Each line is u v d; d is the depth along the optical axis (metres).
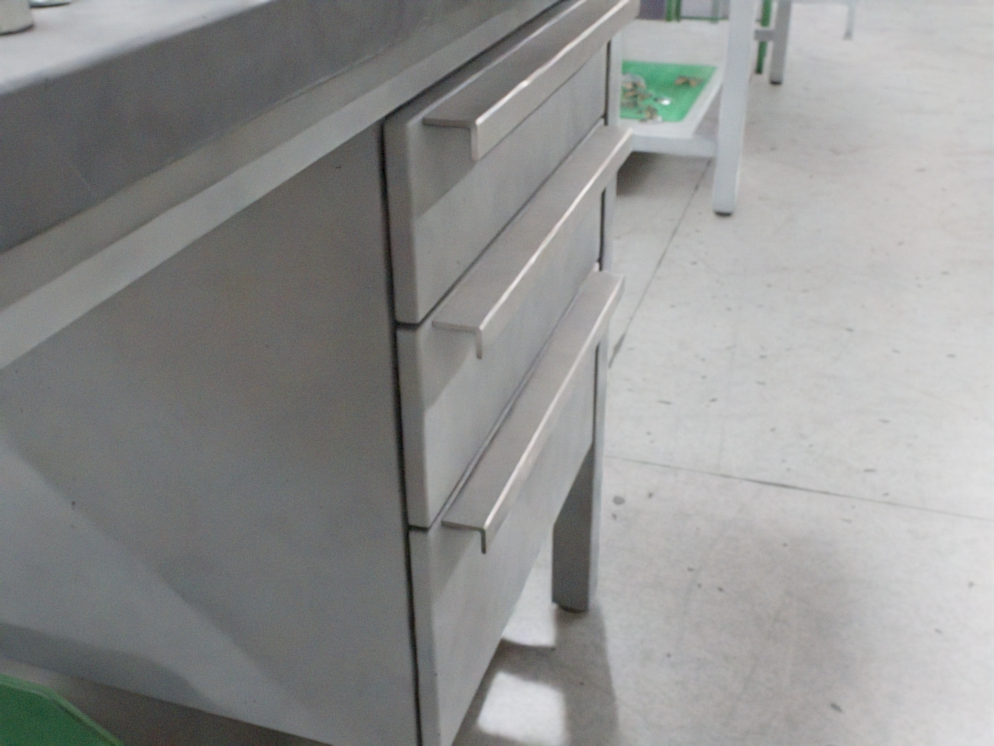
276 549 0.745
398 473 0.679
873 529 1.479
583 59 0.776
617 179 2.784
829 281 2.206
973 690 1.217
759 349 1.948
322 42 0.404
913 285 2.183
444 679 0.777
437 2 0.507
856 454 1.642
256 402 0.687
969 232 2.432
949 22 4.490
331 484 0.700
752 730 1.170
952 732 1.164
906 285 2.184
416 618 0.737
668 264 2.293
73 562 0.823
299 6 0.384
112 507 0.779
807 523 1.492
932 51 4.025
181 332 0.679
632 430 1.711
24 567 0.846
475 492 0.742
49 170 0.275
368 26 0.440
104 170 0.295
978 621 1.315
